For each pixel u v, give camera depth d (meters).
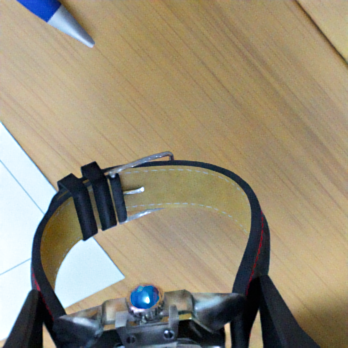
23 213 0.379
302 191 0.366
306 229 0.375
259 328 0.403
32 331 0.244
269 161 0.360
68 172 0.369
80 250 0.387
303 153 0.357
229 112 0.350
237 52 0.338
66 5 0.333
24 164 0.367
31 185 0.372
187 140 0.358
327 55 0.336
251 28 0.333
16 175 0.370
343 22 0.329
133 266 0.390
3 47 0.343
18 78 0.349
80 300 0.401
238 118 0.351
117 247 0.386
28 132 0.361
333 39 0.333
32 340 0.244
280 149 0.357
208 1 0.328
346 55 0.335
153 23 0.334
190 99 0.349
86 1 0.331
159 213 0.376
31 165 0.367
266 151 0.358
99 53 0.341
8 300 0.403
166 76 0.344
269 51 0.337
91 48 0.341
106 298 0.400
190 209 0.374
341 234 0.375
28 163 0.367
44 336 0.413
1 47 0.343
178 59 0.341
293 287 0.390
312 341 0.233
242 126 0.353
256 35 0.334
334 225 0.373
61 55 0.343
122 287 0.396
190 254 0.385
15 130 0.360
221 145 0.358
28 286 0.398
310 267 0.384
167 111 0.352
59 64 0.345
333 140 0.353
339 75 0.340
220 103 0.349
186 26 0.334
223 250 0.383
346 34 0.331
